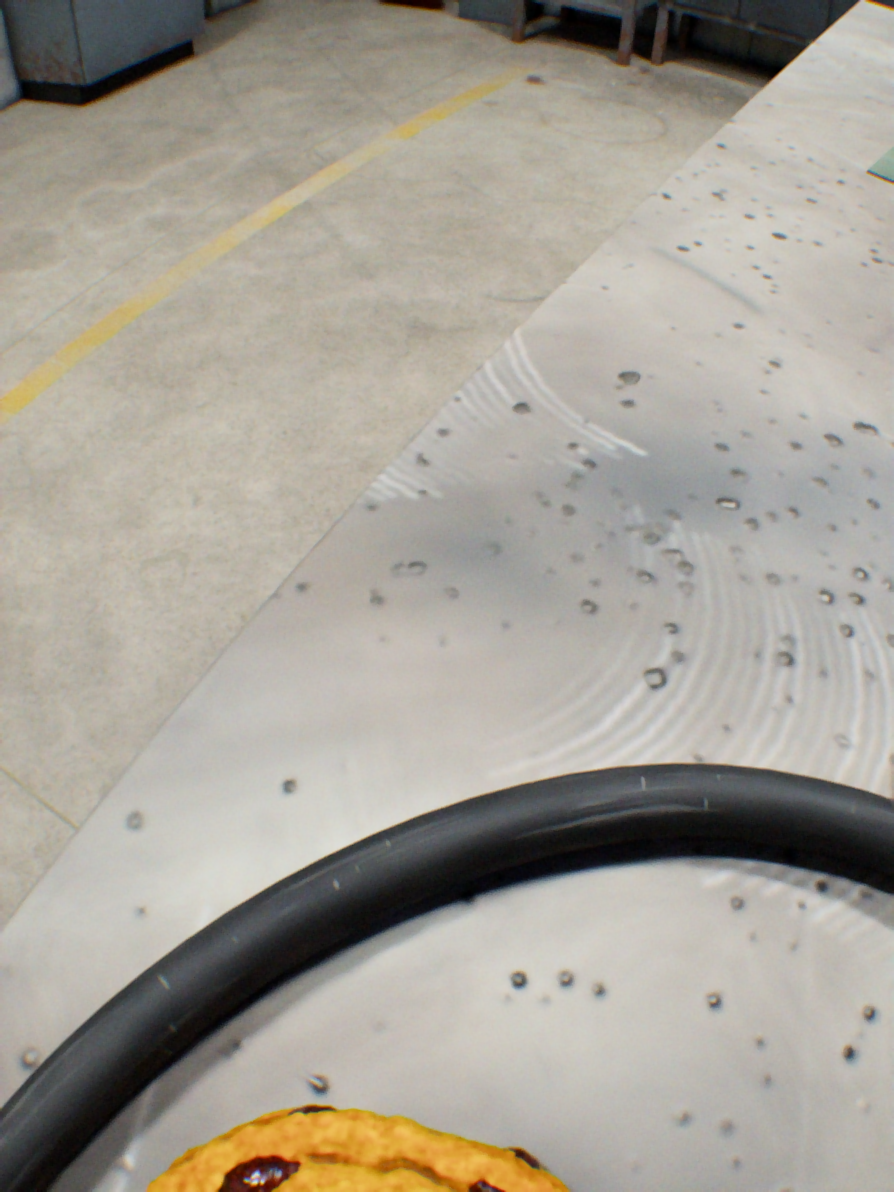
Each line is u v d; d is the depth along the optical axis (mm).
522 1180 103
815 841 138
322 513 1368
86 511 1345
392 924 135
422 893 131
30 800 1028
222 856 139
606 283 253
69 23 2247
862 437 217
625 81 2738
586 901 139
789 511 198
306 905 123
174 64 2774
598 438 209
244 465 1426
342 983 128
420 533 186
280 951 120
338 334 1666
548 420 212
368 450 1463
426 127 2352
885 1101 118
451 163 2191
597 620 175
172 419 1491
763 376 230
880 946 135
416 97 2517
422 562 182
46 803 1028
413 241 1908
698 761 156
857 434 218
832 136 357
